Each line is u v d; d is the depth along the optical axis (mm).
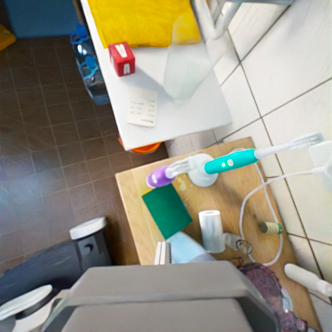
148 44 430
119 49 356
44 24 1138
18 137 986
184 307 69
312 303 384
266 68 338
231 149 398
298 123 309
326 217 309
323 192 302
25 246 906
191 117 435
